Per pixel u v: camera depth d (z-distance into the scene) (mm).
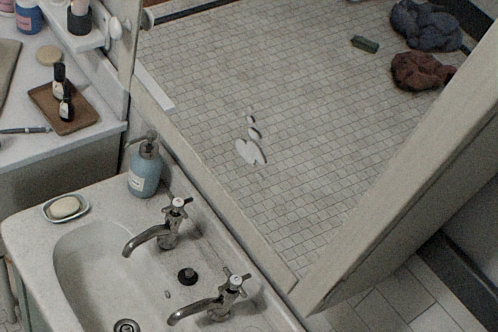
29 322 1598
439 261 732
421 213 602
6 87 1384
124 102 1322
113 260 1346
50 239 1217
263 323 1157
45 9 1307
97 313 1304
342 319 973
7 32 1495
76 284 1327
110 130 1368
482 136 482
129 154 1464
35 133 1339
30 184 1424
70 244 1270
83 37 1265
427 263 751
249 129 715
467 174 560
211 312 1148
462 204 659
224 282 1195
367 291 887
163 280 1214
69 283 1321
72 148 1355
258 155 722
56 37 1498
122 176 1309
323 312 1012
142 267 1279
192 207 1231
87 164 1469
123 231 1256
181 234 1245
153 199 1284
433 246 730
